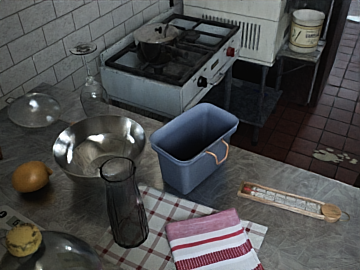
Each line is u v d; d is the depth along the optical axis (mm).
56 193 878
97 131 978
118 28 1602
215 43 1823
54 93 1223
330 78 2953
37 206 848
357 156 2238
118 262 730
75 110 1144
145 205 842
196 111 906
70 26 1343
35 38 1217
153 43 1349
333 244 751
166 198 856
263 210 824
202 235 763
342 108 2630
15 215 807
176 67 1691
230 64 1731
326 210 801
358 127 2457
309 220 800
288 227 787
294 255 734
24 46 1187
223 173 917
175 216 816
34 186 850
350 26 3745
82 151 957
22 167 850
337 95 2760
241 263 711
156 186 888
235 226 773
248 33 1873
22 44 1178
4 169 946
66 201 858
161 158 833
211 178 905
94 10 1431
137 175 919
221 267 706
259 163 942
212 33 1629
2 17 1084
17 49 1167
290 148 2310
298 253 737
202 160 830
